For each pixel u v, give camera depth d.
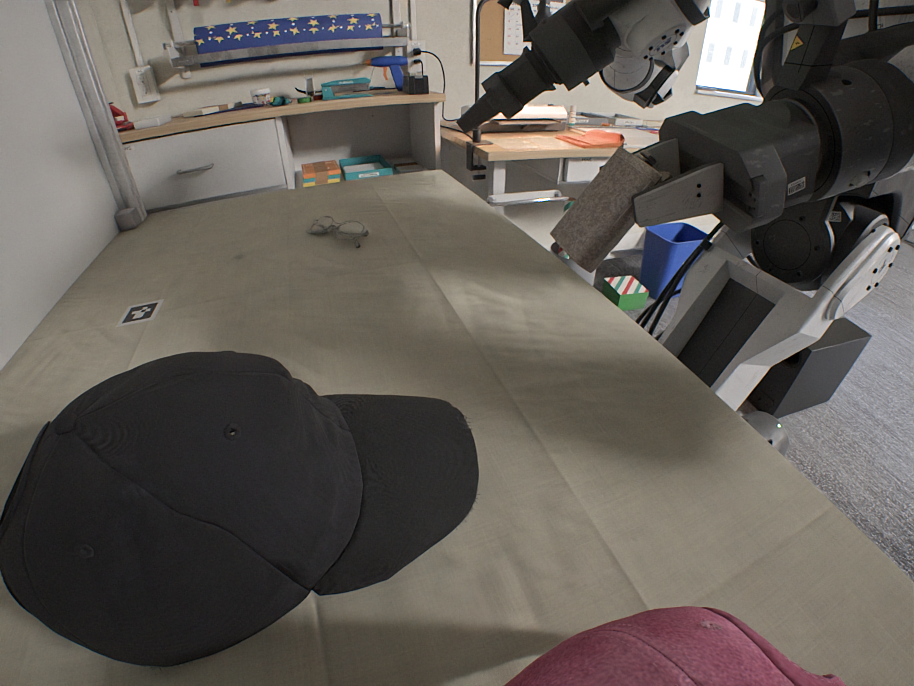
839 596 0.202
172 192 1.110
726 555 0.234
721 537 0.245
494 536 0.256
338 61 1.382
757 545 0.237
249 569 0.175
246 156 1.134
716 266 0.461
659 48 0.405
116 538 0.147
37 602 0.147
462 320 0.456
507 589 0.227
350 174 1.338
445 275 0.540
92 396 0.185
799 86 0.207
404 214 0.729
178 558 0.159
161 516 0.154
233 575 0.171
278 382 0.203
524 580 0.232
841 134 0.198
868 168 0.210
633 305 1.830
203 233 0.695
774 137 0.206
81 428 0.163
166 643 0.165
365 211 0.748
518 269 0.554
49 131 0.522
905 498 0.976
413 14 1.354
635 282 1.867
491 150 1.111
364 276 0.541
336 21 1.196
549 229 2.135
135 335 0.438
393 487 0.235
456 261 0.573
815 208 0.375
